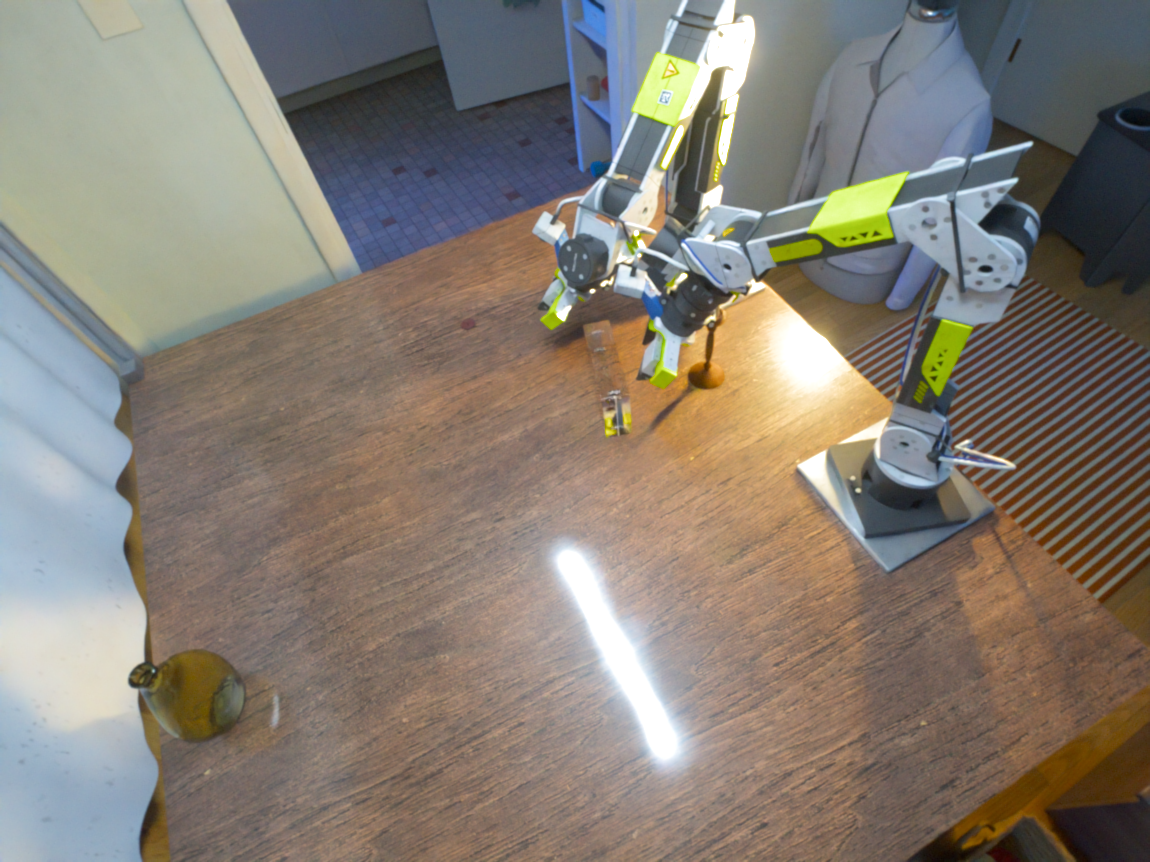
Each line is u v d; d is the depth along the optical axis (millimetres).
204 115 1272
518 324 1102
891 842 636
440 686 760
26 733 587
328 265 1633
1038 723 686
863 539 812
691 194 950
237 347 1127
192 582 866
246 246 1502
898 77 1581
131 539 1041
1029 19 2436
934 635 747
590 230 827
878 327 2075
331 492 933
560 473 919
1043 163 2498
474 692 752
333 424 1007
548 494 901
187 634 824
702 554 829
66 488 833
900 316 2095
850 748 687
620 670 753
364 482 938
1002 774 661
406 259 1230
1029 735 680
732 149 1972
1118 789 1049
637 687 741
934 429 697
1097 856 1111
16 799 568
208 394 1067
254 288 1587
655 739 707
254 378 1079
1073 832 1141
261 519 916
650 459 920
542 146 2862
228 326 1161
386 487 930
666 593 803
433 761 713
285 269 1593
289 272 1604
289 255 1572
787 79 1856
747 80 1804
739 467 901
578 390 1006
